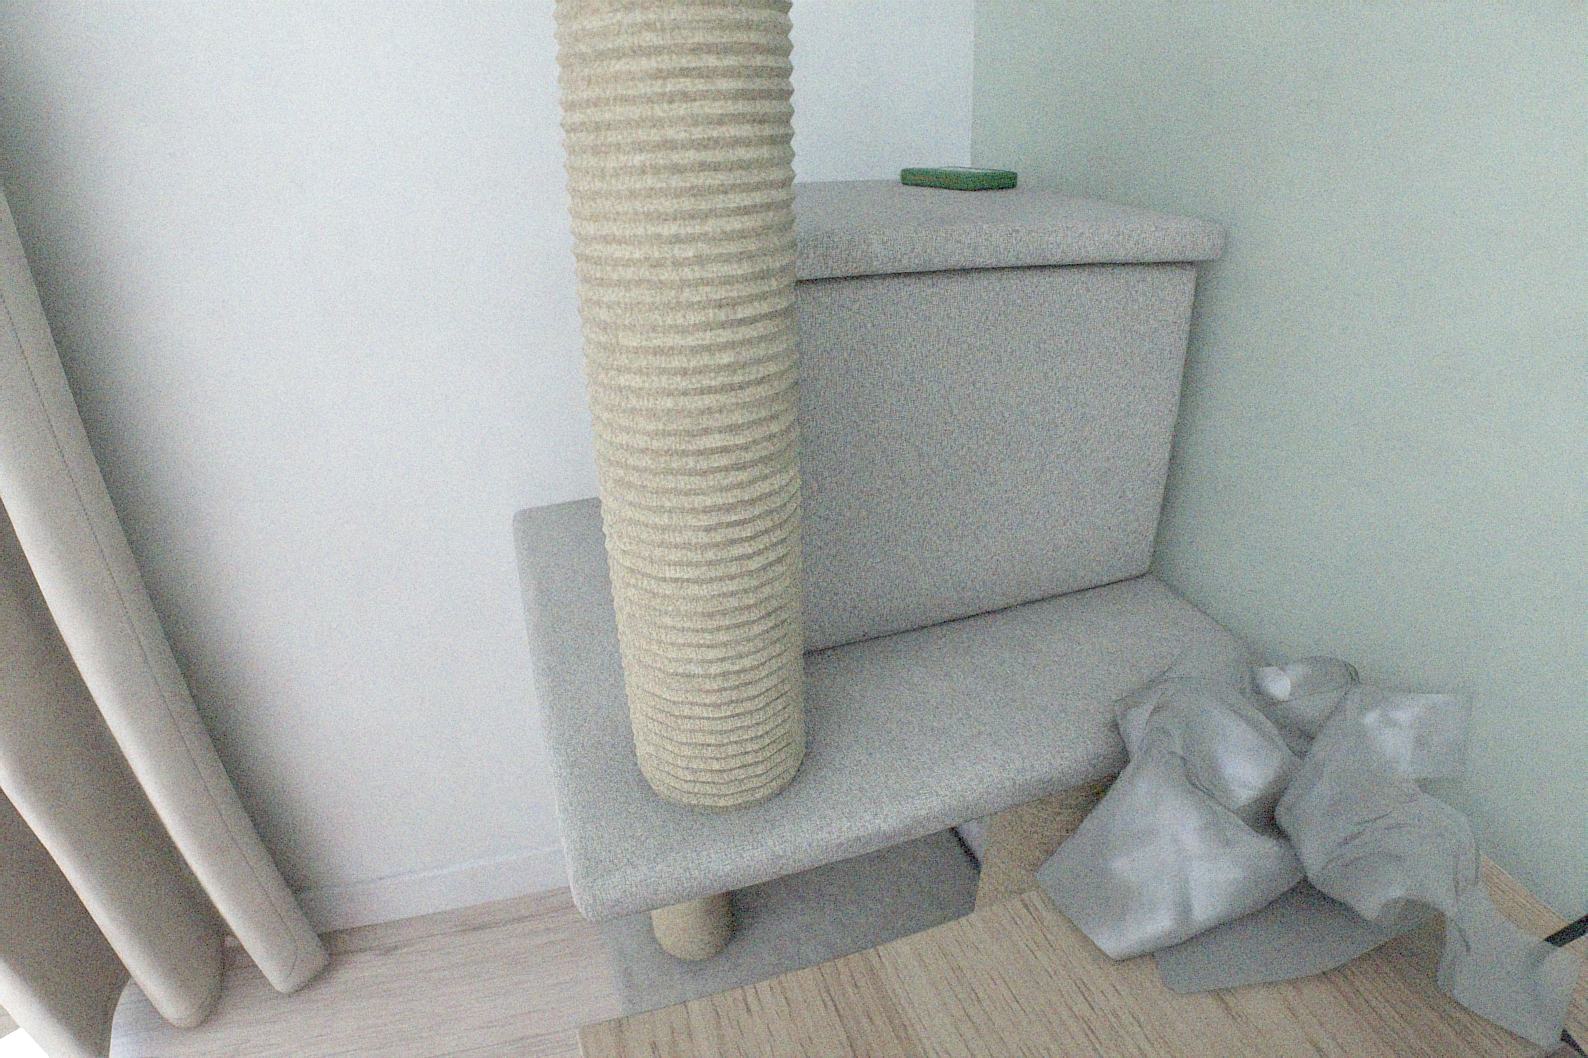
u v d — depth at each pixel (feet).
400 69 1.935
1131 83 1.830
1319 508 1.592
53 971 2.206
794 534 1.231
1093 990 1.068
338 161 1.984
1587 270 0.997
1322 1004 0.998
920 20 2.315
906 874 3.204
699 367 1.010
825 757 1.472
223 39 1.740
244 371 2.125
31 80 1.623
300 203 1.994
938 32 2.348
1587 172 0.970
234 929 2.460
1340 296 1.442
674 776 1.333
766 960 2.864
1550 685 1.148
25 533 1.712
